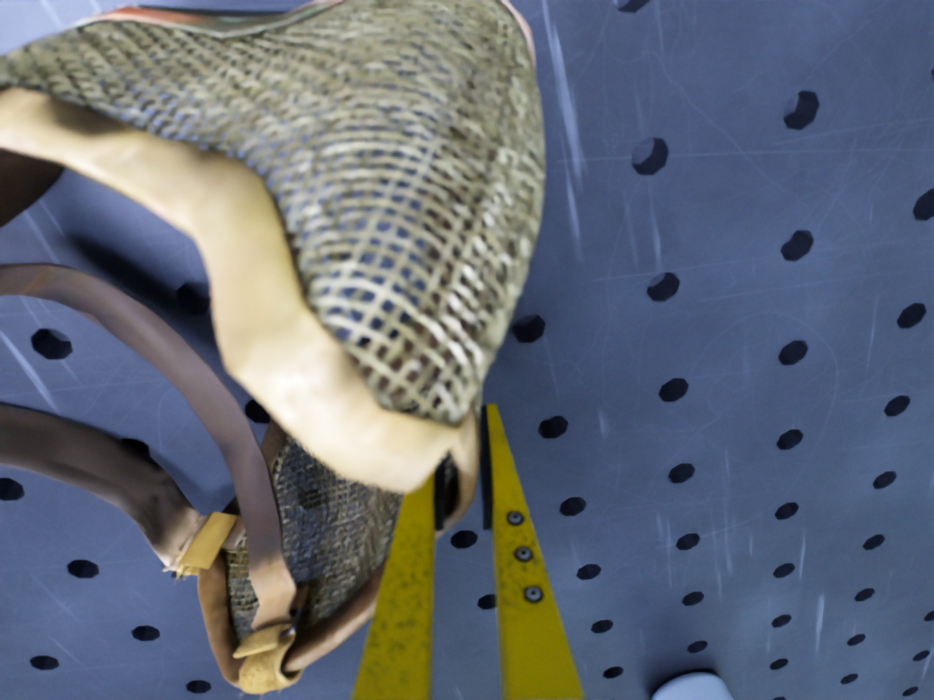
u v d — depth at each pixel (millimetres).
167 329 191
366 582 158
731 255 231
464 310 76
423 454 74
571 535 301
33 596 270
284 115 90
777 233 229
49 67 98
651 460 282
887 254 241
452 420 79
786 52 195
